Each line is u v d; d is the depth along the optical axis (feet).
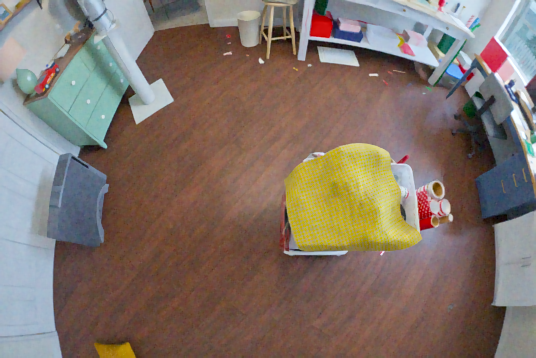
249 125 5.461
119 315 3.505
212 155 5.136
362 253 4.169
